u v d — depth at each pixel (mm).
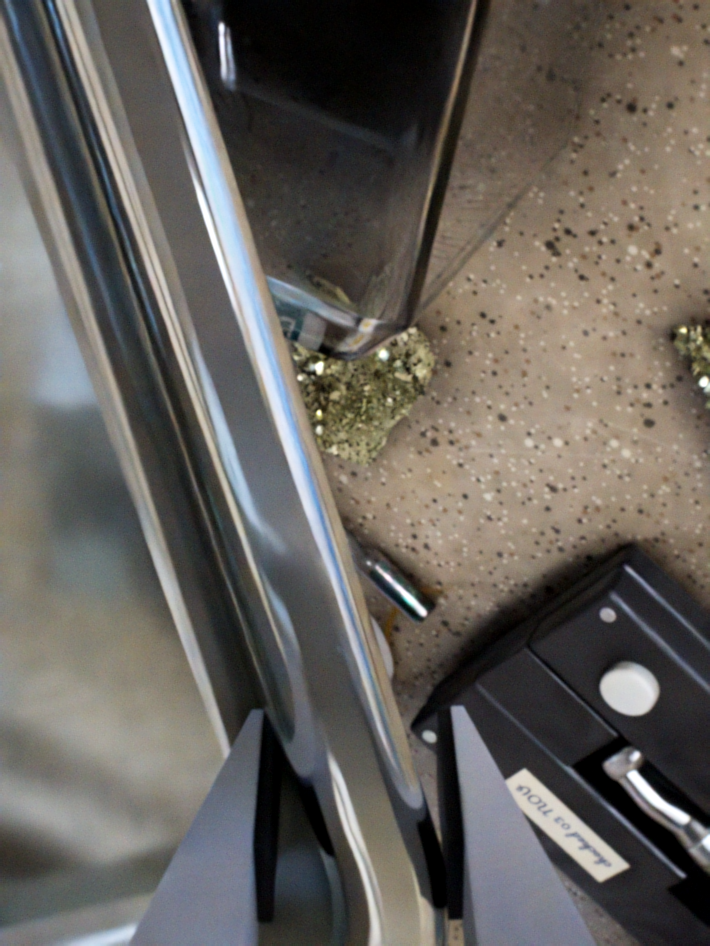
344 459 599
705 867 581
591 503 561
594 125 488
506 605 601
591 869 609
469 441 570
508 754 596
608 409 538
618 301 515
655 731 560
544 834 610
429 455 581
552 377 541
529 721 583
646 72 471
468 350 550
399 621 629
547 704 575
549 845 612
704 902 604
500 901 202
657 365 521
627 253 505
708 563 552
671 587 554
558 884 205
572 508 565
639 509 553
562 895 203
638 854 594
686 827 577
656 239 498
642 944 619
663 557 559
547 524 574
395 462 589
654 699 547
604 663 554
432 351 557
